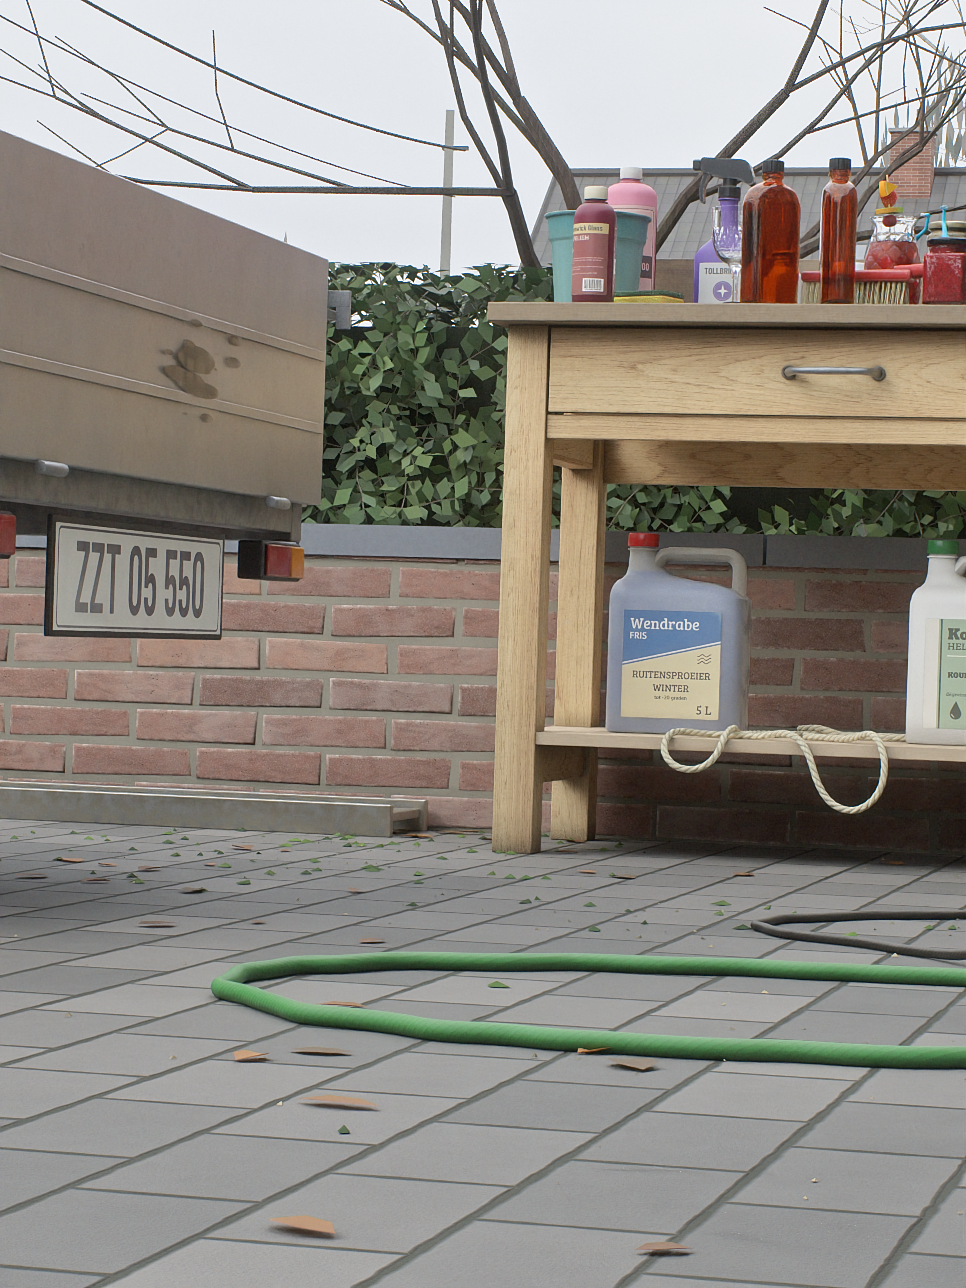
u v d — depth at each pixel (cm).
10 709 557.7
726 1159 203.7
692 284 525.3
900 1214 185.8
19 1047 246.4
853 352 475.3
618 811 531.1
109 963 309.8
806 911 397.4
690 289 525.3
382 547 540.7
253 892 399.2
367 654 541.9
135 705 552.1
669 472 522.7
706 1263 169.2
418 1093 228.7
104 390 343.9
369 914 373.2
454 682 538.3
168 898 386.3
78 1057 241.8
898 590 520.1
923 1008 293.5
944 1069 251.1
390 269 574.7
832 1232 179.4
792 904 407.5
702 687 494.6
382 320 572.0
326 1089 229.2
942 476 511.9
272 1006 270.8
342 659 542.9
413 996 290.0
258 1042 254.1
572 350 485.7
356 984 298.4
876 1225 182.0
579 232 485.2
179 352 364.3
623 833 530.9
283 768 545.2
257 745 546.7
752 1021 279.1
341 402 575.1
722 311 475.1
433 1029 257.8
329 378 575.1
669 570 529.6
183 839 494.8
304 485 410.3
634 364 483.4
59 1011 270.2
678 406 481.7
